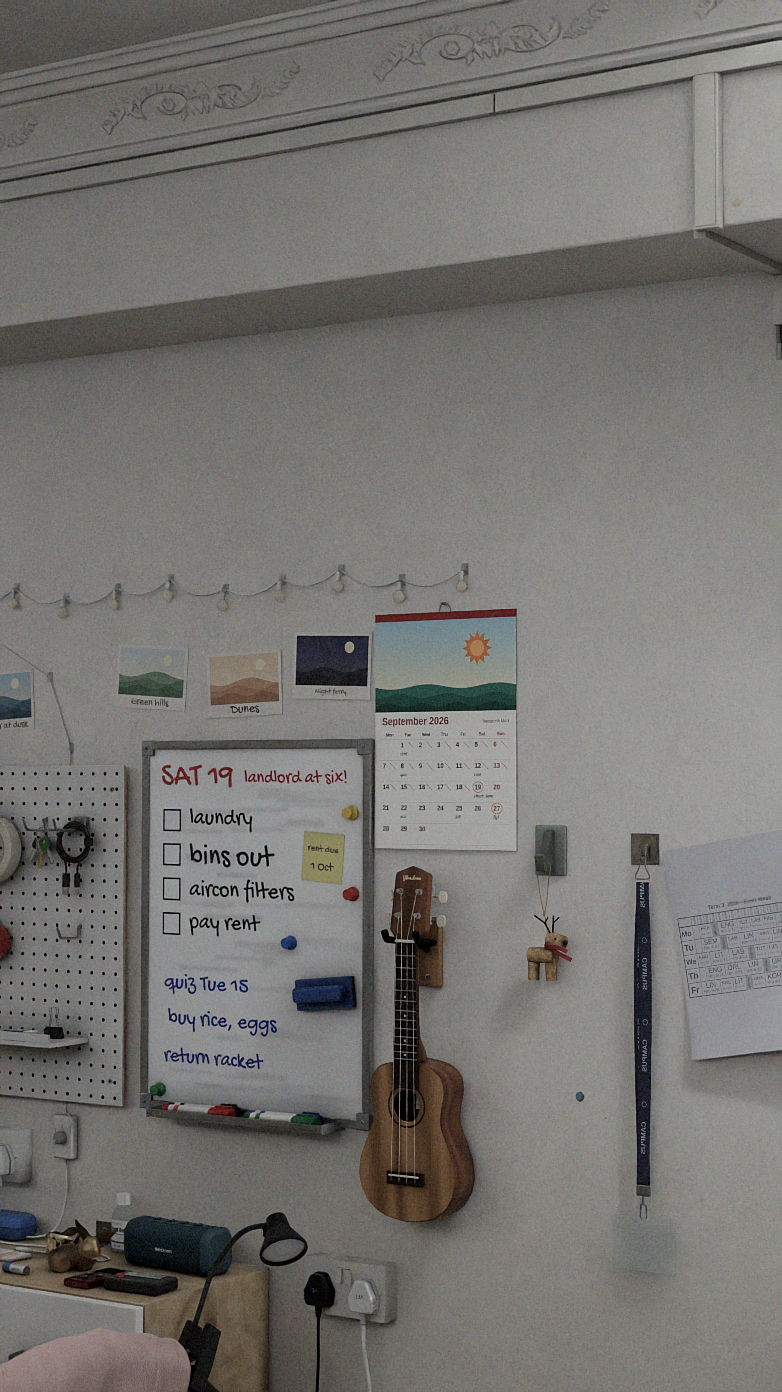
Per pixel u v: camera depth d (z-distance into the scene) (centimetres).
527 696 342.9
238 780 370.1
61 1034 381.8
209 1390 335.9
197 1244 356.0
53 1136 385.6
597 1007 334.8
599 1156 333.8
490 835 345.0
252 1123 359.8
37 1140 391.5
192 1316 346.9
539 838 340.3
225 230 343.2
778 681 321.3
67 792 387.7
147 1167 378.5
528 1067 340.6
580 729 337.9
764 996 320.1
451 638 349.9
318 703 363.3
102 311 355.7
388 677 355.8
